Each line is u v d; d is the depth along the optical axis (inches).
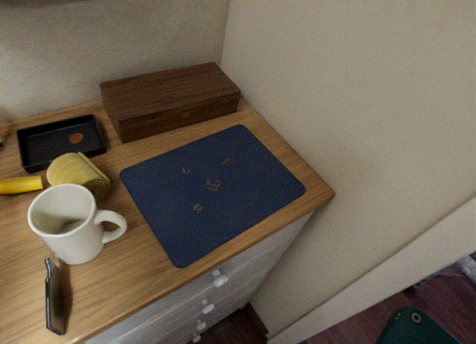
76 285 15.53
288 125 25.26
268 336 46.87
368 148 19.43
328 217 25.13
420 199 17.57
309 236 28.33
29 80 20.80
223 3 25.44
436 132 15.47
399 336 4.52
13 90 20.63
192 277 17.15
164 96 23.01
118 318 15.02
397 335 4.52
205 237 18.48
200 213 19.51
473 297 58.49
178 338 34.89
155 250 17.58
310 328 33.36
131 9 21.39
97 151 20.84
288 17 21.04
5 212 17.35
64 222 17.02
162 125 23.16
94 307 15.02
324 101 21.12
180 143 23.45
